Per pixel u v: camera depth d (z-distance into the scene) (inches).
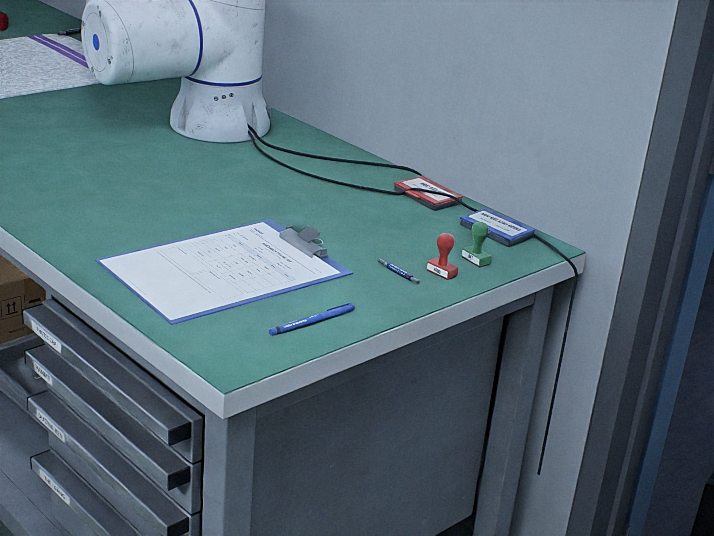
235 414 58.20
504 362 77.68
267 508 66.59
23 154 80.73
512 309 72.75
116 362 65.46
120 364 65.18
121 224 71.61
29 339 103.09
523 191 77.76
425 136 83.45
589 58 71.00
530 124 75.84
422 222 75.97
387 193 79.90
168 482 61.29
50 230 69.94
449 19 78.84
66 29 110.78
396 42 83.25
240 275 66.36
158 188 77.30
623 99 69.90
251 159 83.67
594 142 72.33
